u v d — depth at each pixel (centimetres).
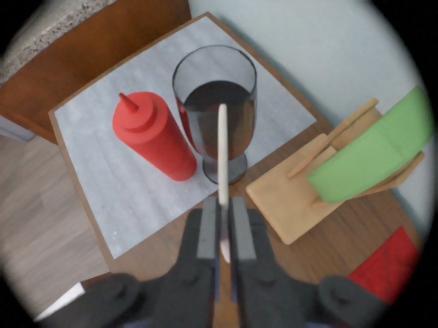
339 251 26.7
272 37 35.3
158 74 39.2
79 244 116.7
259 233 7.3
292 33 30.6
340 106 31.3
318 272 26.3
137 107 16.9
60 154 137.0
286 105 33.9
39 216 125.4
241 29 41.9
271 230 28.7
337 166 11.7
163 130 17.7
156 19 53.0
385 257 25.3
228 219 8.8
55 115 39.9
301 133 32.3
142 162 34.2
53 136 64.2
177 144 21.7
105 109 38.4
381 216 27.1
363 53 22.3
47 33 39.6
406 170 11.5
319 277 26.1
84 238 117.4
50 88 50.9
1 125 117.3
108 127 37.1
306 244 27.6
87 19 42.8
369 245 26.3
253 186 28.7
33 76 45.3
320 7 23.3
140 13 49.1
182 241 7.1
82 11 40.7
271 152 31.9
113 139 36.2
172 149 21.2
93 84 40.8
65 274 112.3
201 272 5.3
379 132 9.8
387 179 12.2
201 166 32.7
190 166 28.9
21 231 124.1
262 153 32.0
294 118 33.1
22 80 44.0
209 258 5.9
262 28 36.0
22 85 45.0
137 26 51.7
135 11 47.9
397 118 9.4
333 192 12.8
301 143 31.8
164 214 31.2
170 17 54.8
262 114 34.0
